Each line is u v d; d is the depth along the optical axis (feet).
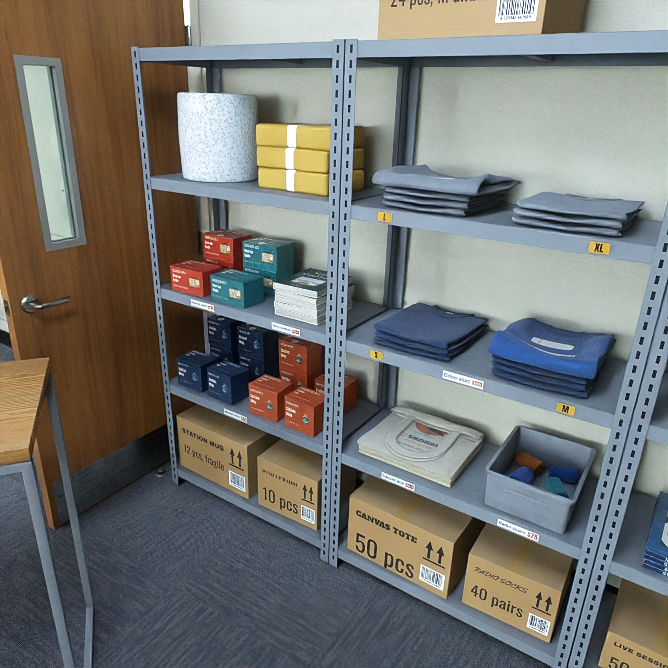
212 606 6.758
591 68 5.292
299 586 7.076
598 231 4.515
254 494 8.167
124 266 7.764
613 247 4.409
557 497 5.369
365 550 7.069
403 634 6.478
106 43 6.810
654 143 5.197
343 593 6.995
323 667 6.070
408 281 7.047
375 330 6.092
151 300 8.291
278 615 6.667
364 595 6.977
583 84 5.366
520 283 6.277
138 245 7.875
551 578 5.938
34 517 4.269
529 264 6.159
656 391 4.546
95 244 7.316
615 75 5.204
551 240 4.649
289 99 7.200
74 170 6.837
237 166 6.795
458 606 6.460
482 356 5.843
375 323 6.098
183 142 6.766
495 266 6.375
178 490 8.741
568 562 6.156
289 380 7.821
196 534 7.868
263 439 8.027
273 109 7.380
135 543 7.675
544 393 5.119
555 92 5.517
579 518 5.740
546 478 6.325
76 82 6.617
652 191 5.320
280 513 7.807
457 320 6.341
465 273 6.599
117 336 7.938
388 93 6.454
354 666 6.091
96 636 6.336
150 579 7.109
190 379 8.000
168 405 8.328
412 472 6.351
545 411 6.569
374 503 6.819
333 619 6.638
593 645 6.040
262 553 7.574
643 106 5.158
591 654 5.939
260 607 6.765
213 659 6.118
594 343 5.390
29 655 6.097
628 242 4.350
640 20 4.980
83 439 7.866
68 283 7.128
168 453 9.323
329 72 6.780
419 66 6.084
